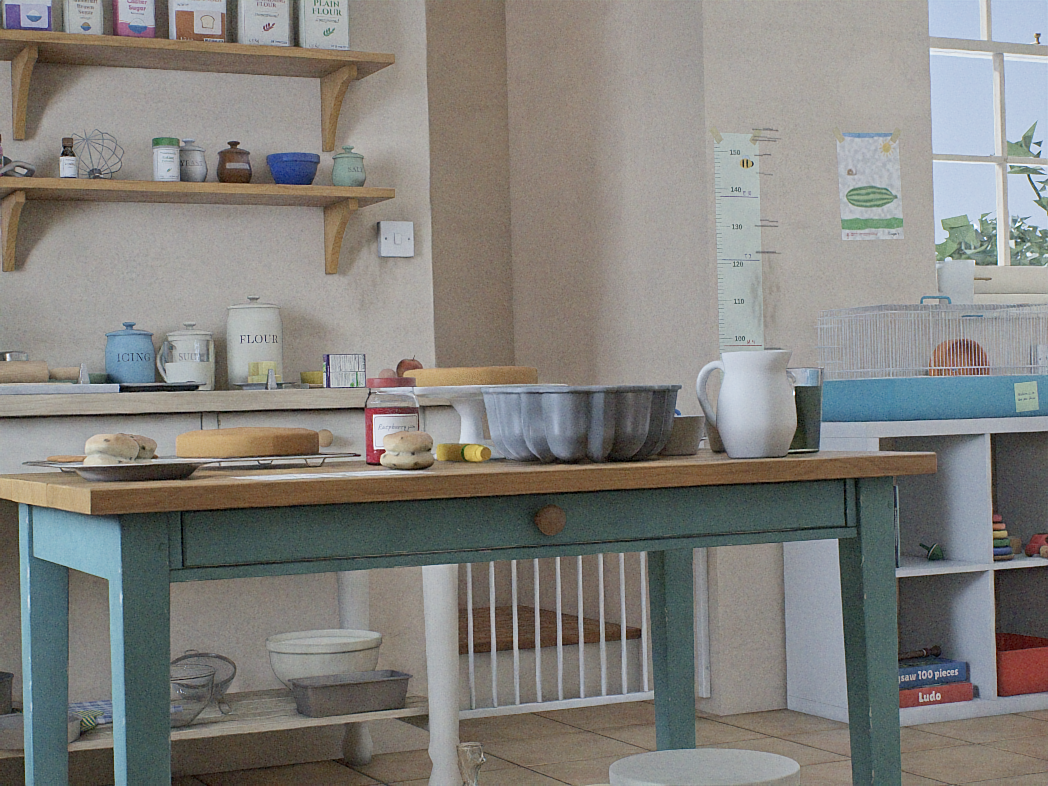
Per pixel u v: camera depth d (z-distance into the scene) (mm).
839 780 4064
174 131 4334
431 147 5941
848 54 5166
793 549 4974
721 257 4975
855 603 2431
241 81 4406
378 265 4549
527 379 2624
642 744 4555
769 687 5019
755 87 5032
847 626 2449
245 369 4248
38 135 4198
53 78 4214
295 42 4368
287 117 4454
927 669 4832
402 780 4190
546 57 5802
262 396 3698
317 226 4482
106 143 4264
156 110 4316
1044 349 5040
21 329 4174
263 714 3919
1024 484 5231
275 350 4272
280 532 2081
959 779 4040
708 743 4545
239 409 3678
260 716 3894
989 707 4823
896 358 5220
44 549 2393
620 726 4824
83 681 4221
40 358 4191
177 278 4331
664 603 2883
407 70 4591
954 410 4836
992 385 4892
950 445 4965
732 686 4968
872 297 5188
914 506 5109
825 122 5129
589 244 5570
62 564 2297
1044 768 4135
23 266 4178
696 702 5065
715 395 4960
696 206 5011
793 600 4979
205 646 4345
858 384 4873
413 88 4597
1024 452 5228
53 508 2337
